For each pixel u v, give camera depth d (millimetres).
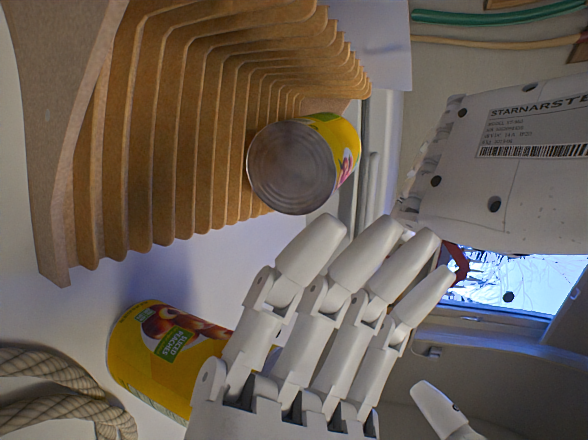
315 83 266
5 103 96
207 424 68
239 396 85
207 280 264
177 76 161
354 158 279
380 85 306
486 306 1363
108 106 135
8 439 115
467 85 895
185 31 155
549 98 83
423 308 115
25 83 97
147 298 195
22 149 103
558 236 69
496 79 839
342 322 116
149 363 146
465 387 1370
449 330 1383
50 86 89
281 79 258
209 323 180
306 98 349
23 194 106
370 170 515
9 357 101
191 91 181
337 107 337
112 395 162
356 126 541
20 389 113
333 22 159
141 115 151
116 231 143
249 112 253
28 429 120
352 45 200
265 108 267
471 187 100
